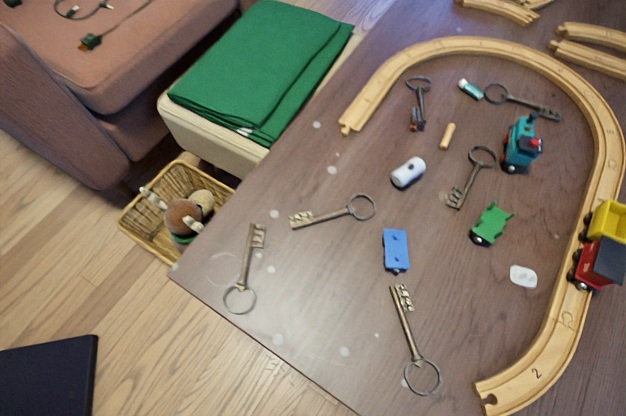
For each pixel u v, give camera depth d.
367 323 0.426
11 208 1.050
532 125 0.503
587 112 0.559
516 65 0.626
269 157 0.548
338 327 0.425
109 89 0.723
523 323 0.421
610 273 0.384
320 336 0.421
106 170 0.834
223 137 0.722
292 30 0.798
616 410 0.376
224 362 0.830
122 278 0.936
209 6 0.844
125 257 0.964
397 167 0.532
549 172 0.519
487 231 0.453
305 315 0.433
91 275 0.942
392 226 0.486
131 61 0.738
